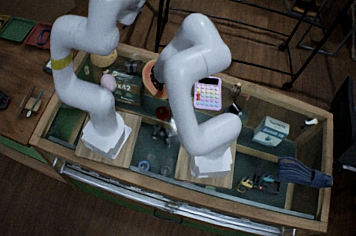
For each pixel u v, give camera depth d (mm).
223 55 631
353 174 2066
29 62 1062
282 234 1129
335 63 2649
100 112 721
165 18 2358
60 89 686
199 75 622
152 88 1009
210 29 635
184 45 697
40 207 1629
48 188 1698
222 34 2547
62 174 1254
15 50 1081
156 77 854
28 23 1156
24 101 949
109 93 721
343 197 1956
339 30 2962
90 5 525
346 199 1951
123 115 997
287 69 2472
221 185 929
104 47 570
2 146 1664
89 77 1052
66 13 2437
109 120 783
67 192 1711
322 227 912
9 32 1122
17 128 923
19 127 927
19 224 1544
